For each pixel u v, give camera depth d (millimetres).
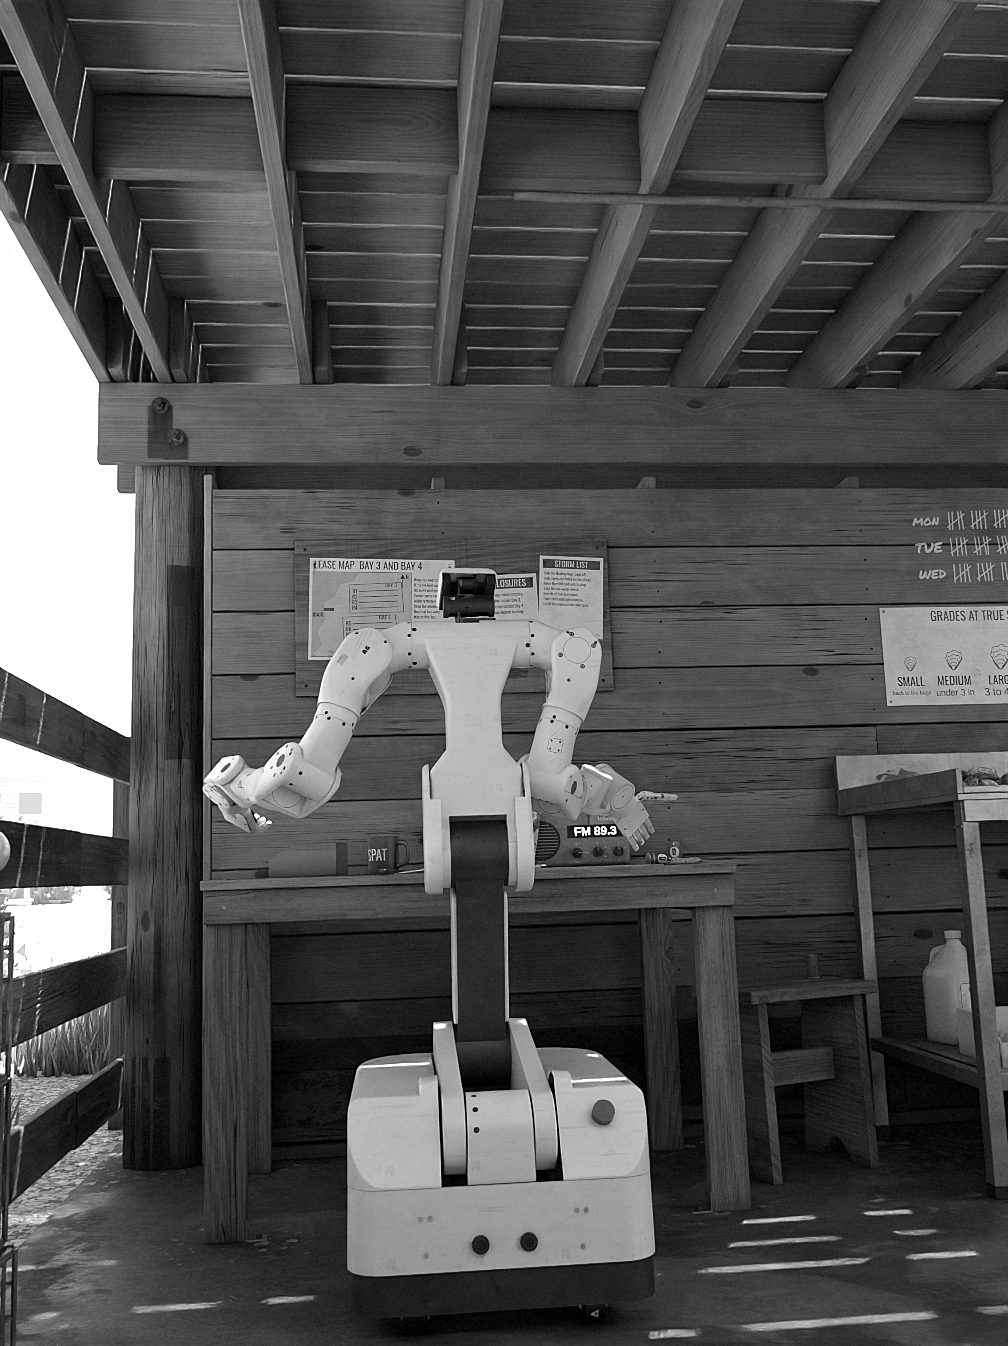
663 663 3620
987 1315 2040
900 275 3272
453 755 2503
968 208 2681
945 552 3761
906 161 2769
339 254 3324
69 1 2342
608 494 3684
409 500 3621
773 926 3532
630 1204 2049
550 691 2593
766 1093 2951
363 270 3410
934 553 3757
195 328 3732
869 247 3370
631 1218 2045
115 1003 3984
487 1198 2030
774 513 3726
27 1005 2655
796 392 3757
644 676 3608
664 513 3692
